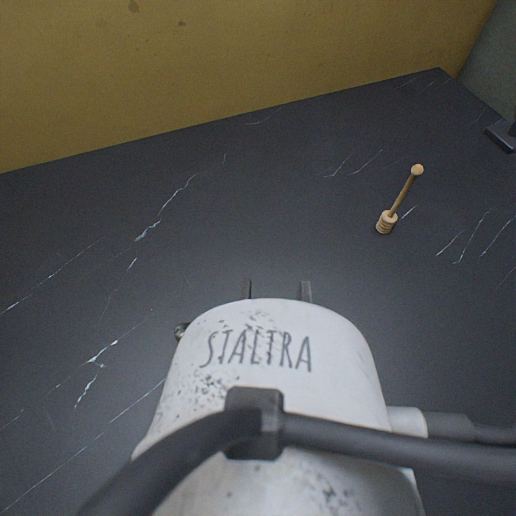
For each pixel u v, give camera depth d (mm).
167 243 415
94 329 354
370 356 112
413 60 687
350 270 402
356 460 64
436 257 415
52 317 359
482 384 334
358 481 61
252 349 97
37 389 320
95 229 424
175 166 488
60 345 343
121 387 323
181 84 528
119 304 370
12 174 471
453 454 55
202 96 559
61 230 421
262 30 512
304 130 541
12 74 426
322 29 551
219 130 535
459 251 421
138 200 451
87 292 376
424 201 465
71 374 328
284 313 109
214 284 387
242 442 59
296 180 480
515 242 431
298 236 427
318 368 93
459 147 530
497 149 530
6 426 303
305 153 511
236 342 100
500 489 287
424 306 379
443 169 501
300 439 59
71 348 342
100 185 464
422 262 411
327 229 434
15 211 436
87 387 322
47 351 340
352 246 421
